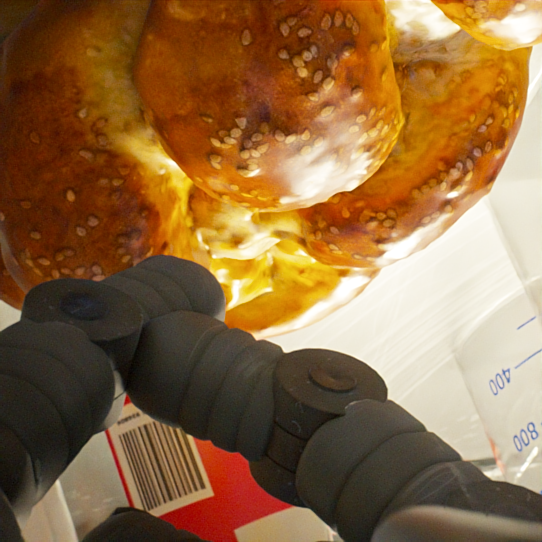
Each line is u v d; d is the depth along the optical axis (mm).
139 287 195
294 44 271
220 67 272
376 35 283
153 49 275
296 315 405
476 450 857
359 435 176
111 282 195
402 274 560
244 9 267
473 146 331
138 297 193
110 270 313
